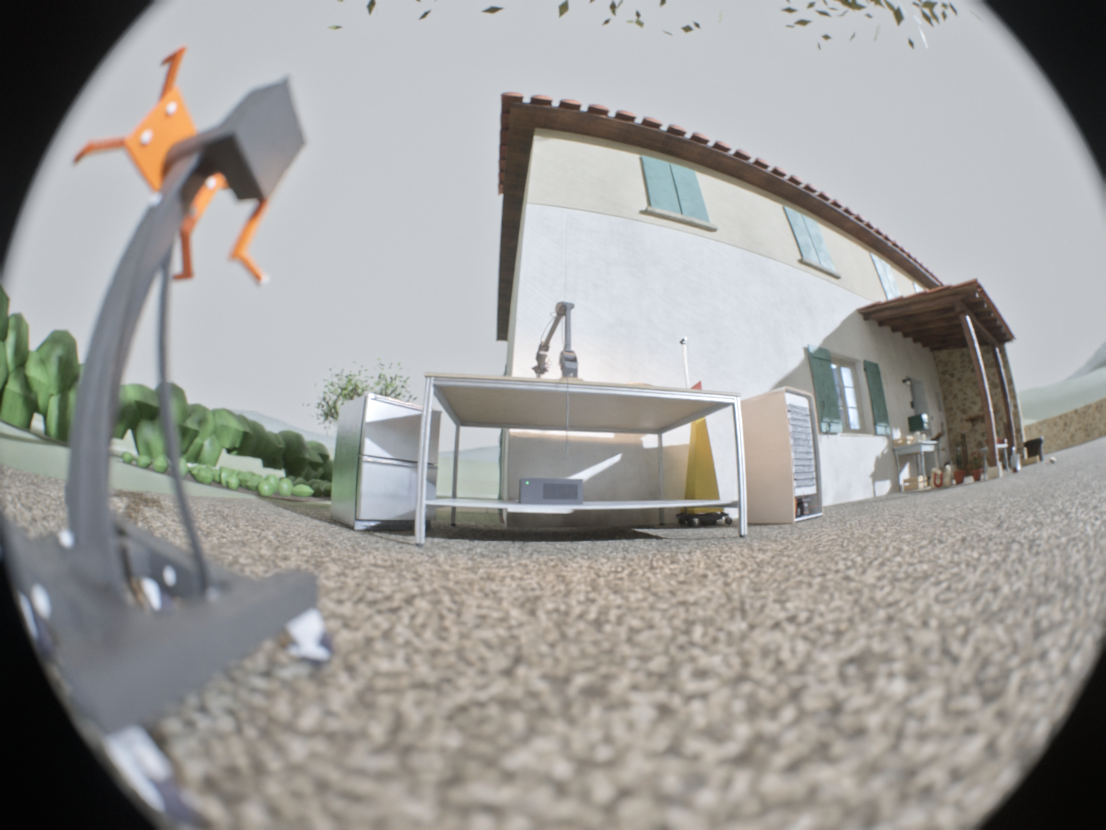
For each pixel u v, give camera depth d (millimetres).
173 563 250
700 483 2877
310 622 368
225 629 183
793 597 712
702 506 2380
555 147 4112
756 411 2769
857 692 259
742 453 2011
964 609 306
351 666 386
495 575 1137
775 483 2503
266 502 2582
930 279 5914
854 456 3995
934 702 155
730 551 1490
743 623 611
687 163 4617
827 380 4078
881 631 392
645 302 3742
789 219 4845
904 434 4448
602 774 227
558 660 511
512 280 8337
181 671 103
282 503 2786
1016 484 1300
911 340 5212
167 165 220
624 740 285
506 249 7139
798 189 4726
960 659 193
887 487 4071
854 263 5172
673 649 534
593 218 3891
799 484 2458
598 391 1931
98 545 138
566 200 3884
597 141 4317
